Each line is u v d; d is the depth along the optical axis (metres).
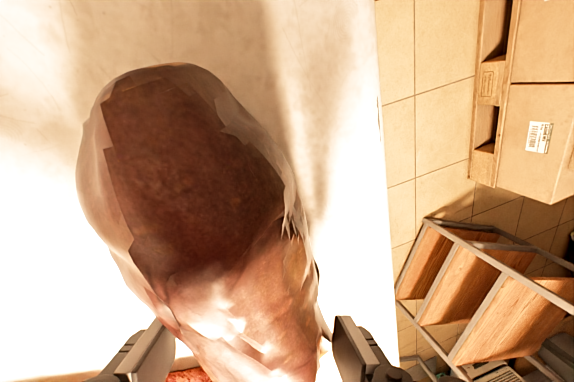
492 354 1.156
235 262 0.073
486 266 1.217
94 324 0.134
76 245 0.115
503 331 1.085
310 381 0.117
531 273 1.838
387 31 0.882
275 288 0.089
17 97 0.088
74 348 0.137
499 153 1.073
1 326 0.122
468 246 1.086
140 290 0.077
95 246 0.117
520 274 0.912
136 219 0.060
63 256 0.115
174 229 0.063
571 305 0.782
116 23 0.087
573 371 1.737
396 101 1.001
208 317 0.080
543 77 0.839
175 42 0.093
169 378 0.159
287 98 0.111
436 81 1.009
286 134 0.118
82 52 0.087
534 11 0.796
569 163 0.890
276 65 0.105
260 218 0.073
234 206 0.067
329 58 0.109
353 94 0.118
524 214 1.521
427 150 1.139
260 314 0.089
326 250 0.154
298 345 0.107
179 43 0.093
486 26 0.944
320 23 0.102
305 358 0.112
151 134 0.057
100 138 0.057
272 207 0.076
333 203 0.141
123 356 0.096
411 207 1.261
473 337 1.043
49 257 0.114
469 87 1.059
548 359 1.881
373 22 0.110
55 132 0.095
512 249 1.212
